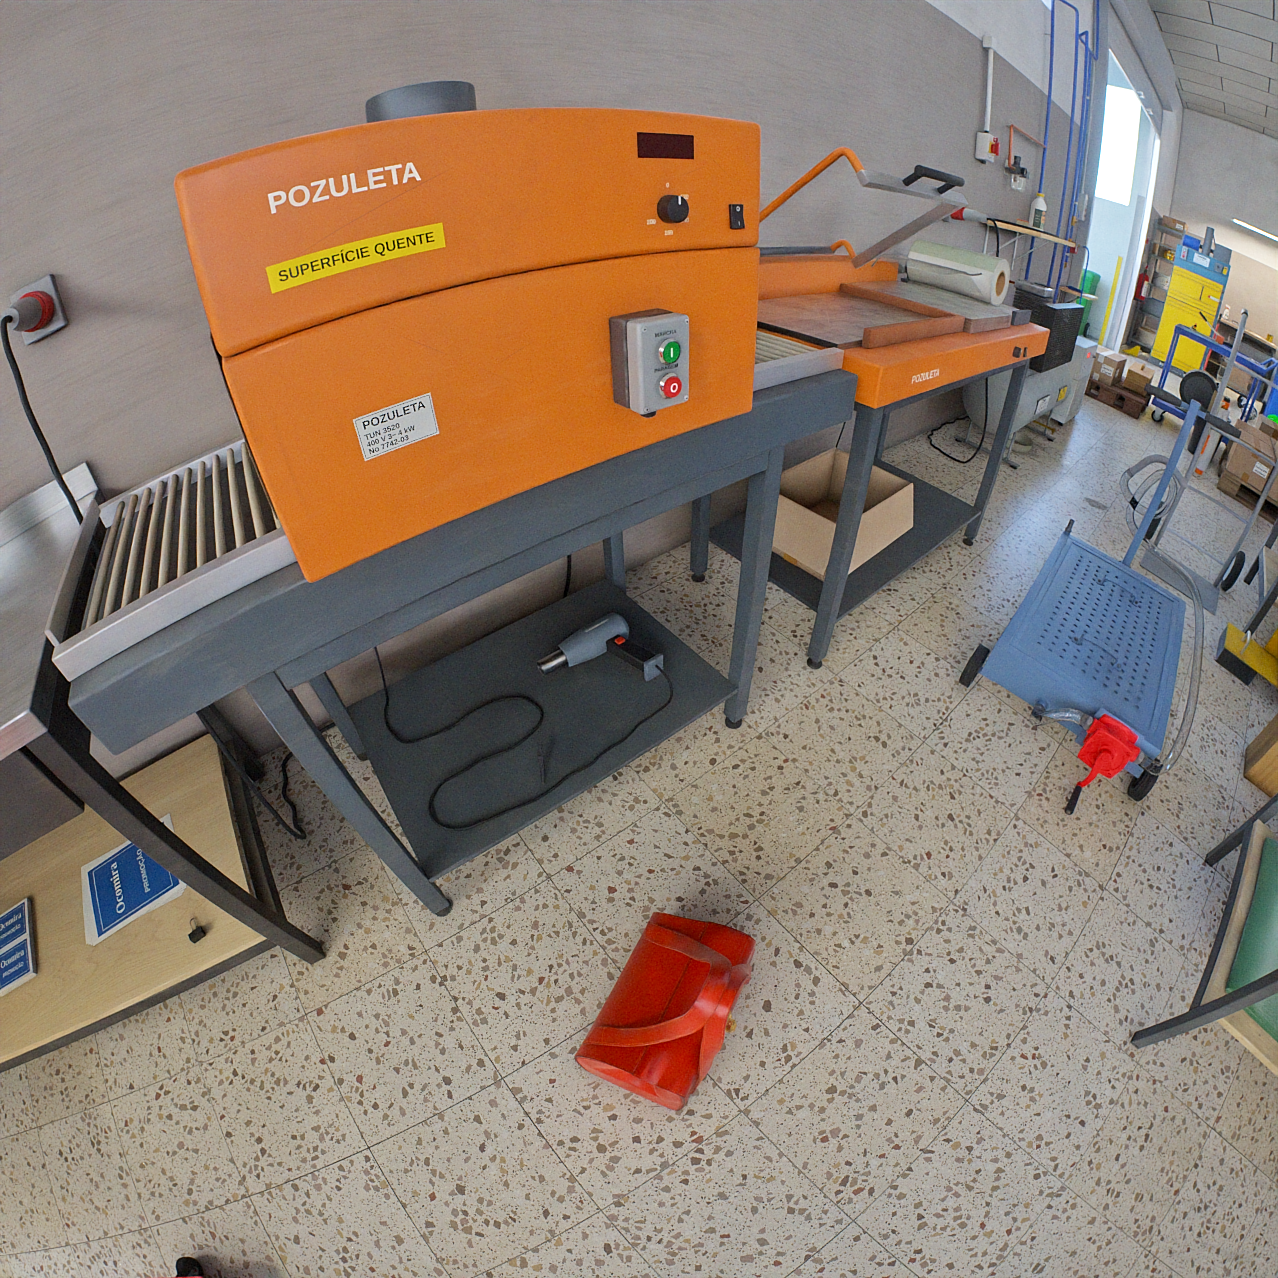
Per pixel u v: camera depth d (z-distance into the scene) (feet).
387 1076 2.560
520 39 2.475
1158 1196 1.293
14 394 1.884
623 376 1.862
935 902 3.266
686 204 1.610
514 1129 2.376
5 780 1.277
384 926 3.319
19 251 1.499
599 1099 2.525
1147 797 3.536
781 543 5.051
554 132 1.281
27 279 1.621
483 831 3.340
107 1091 2.019
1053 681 3.872
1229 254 11.008
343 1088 2.463
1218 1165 1.227
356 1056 2.632
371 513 1.658
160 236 2.047
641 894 3.515
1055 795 3.726
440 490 1.770
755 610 3.644
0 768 1.250
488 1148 2.278
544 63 2.672
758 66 3.421
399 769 3.685
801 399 2.732
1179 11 4.938
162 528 2.054
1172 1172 1.373
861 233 5.295
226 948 2.547
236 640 1.621
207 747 3.672
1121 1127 1.777
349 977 3.026
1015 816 3.653
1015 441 8.610
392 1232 1.807
